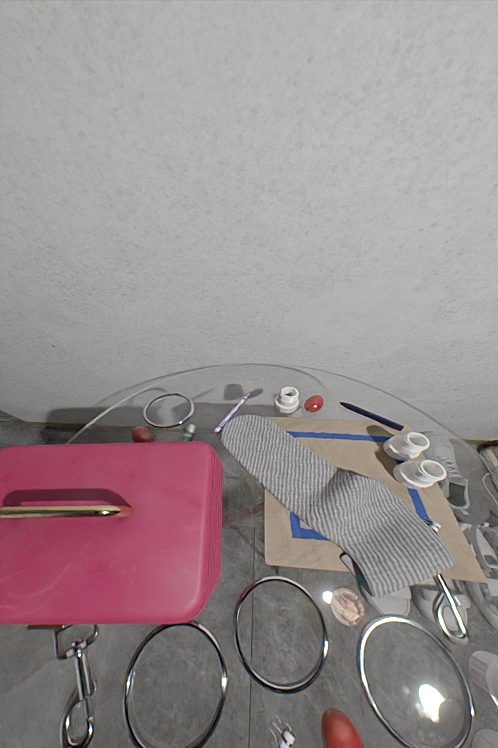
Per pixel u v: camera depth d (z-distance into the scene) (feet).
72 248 1.025
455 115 0.636
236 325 1.371
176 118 0.671
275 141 0.700
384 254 0.967
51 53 0.588
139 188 0.821
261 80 0.605
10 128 0.710
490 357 1.482
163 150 0.732
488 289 1.076
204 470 0.741
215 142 0.709
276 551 0.820
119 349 1.642
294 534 0.853
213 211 0.869
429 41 0.542
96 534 0.629
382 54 0.561
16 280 1.189
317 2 0.510
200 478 0.724
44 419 3.058
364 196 0.803
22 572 0.577
